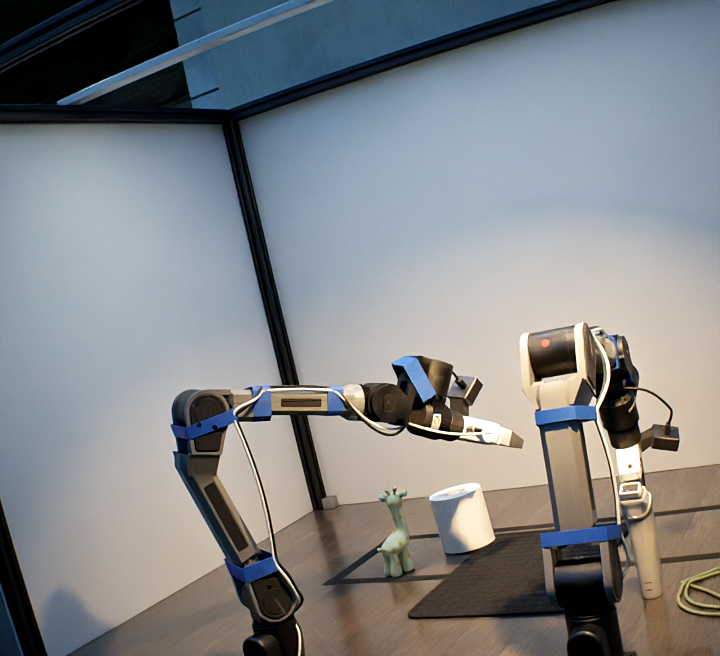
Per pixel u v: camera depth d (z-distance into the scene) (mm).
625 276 1972
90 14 1272
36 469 1686
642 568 1341
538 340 1204
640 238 1944
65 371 1788
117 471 1860
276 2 2421
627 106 1909
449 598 1546
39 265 1773
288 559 2008
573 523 1138
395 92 2145
